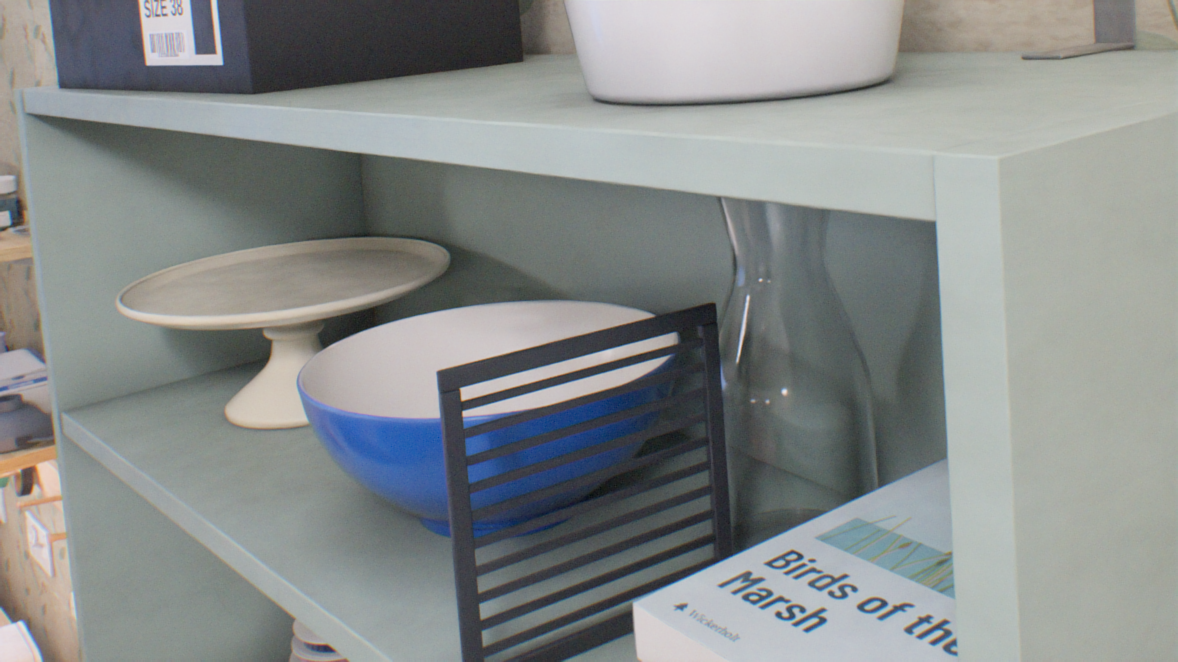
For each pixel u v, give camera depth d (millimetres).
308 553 661
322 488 750
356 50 711
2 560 2614
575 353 533
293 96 631
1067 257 296
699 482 718
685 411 793
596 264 848
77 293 943
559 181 870
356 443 616
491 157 437
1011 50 609
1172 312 333
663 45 431
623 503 696
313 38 692
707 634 427
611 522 548
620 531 661
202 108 642
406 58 735
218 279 935
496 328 807
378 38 721
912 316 643
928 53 612
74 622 2197
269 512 719
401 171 1043
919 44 651
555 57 825
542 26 907
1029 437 287
